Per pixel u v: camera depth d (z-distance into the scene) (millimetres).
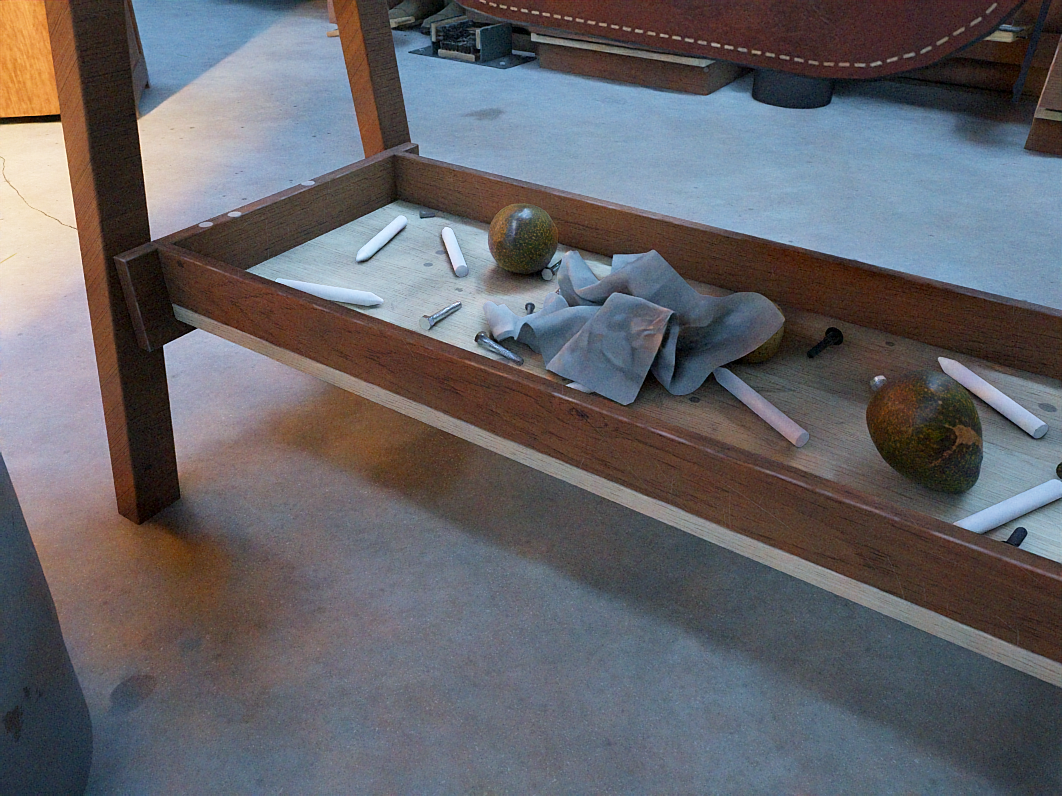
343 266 920
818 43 332
